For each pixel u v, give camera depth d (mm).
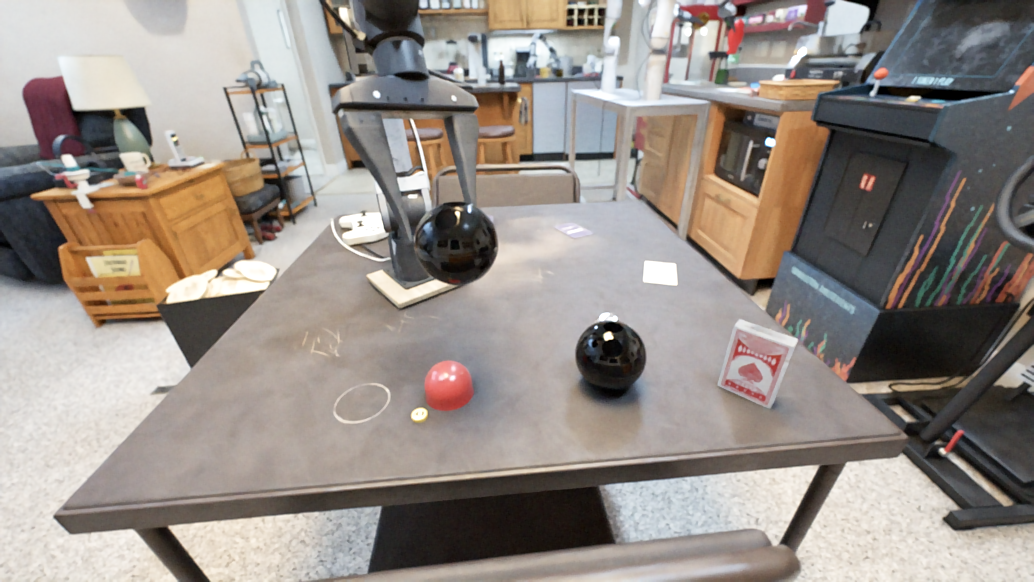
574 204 1150
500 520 618
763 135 1827
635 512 1090
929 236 1224
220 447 437
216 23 2895
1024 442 1156
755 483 1156
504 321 638
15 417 1442
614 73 2825
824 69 1754
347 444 437
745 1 2575
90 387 1571
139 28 2880
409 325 634
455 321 641
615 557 284
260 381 528
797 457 430
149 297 1878
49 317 2029
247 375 539
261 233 2852
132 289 1911
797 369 525
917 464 1182
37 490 1187
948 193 1158
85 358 1731
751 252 1933
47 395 1537
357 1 381
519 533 600
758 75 2647
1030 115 1064
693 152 2188
